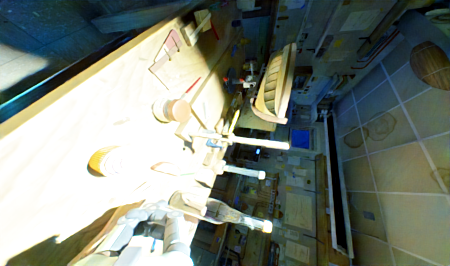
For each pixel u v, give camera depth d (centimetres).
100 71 17.0
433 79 88.0
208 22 34.9
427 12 117.0
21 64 54.8
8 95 53.7
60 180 15.6
